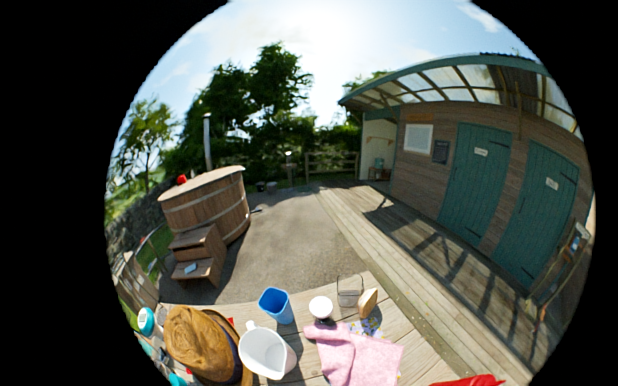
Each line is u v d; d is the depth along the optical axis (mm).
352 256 1688
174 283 685
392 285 1313
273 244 1757
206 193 1111
